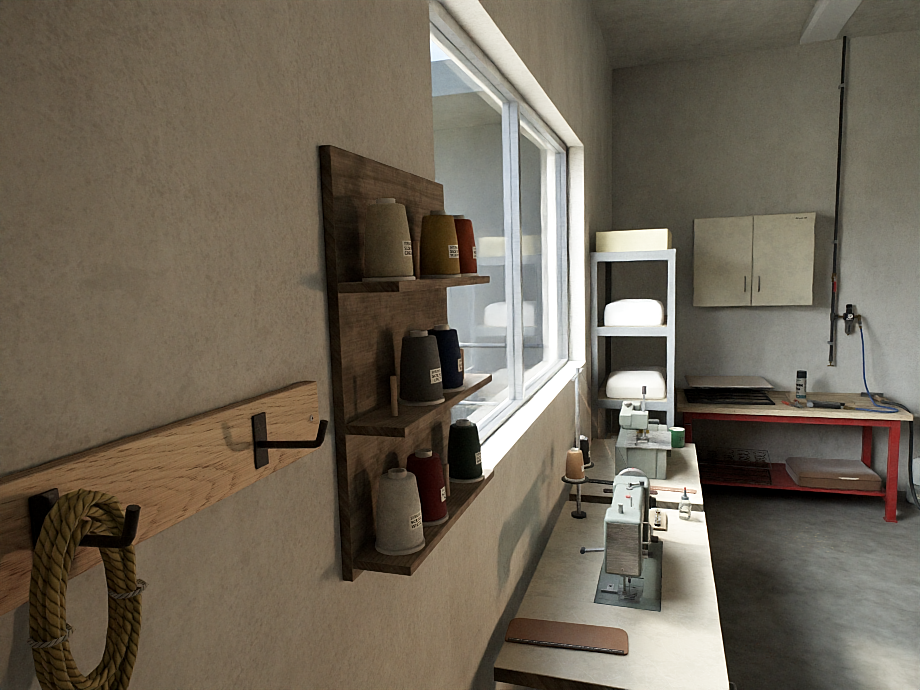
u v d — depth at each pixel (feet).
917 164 15.087
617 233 12.254
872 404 14.701
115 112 1.822
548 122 9.595
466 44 5.891
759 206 16.207
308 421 2.686
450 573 4.658
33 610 1.430
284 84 2.611
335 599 3.047
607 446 11.677
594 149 13.176
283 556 2.632
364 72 3.289
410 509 3.117
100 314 1.778
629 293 17.441
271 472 2.439
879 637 9.877
